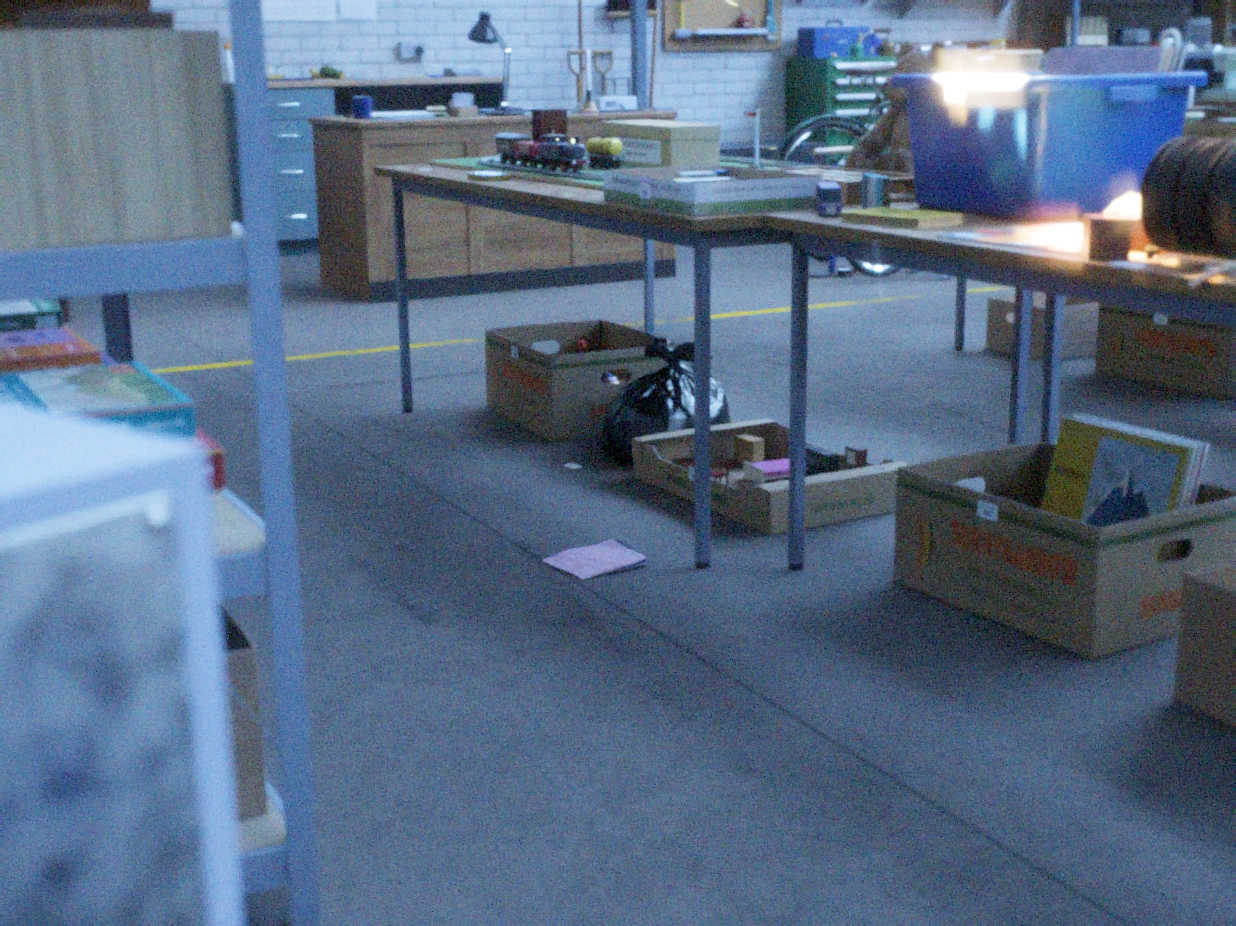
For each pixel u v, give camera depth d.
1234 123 5.197
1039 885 2.087
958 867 2.136
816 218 3.127
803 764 2.448
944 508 3.104
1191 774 2.396
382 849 2.207
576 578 3.324
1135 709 2.632
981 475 3.334
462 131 7.035
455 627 3.052
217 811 0.833
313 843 1.973
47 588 0.737
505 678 2.801
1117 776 2.393
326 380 5.371
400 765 2.466
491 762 2.471
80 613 0.753
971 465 3.313
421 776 2.427
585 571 3.336
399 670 2.844
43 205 1.714
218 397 5.130
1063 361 5.506
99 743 0.771
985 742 2.516
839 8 10.455
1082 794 2.337
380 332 6.274
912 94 3.242
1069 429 3.267
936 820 2.266
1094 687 2.724
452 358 5.722
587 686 2.760
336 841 2.231
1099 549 2.794
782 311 6.630
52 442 0.805
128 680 0.779
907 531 3.210
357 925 2.016
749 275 7.687
